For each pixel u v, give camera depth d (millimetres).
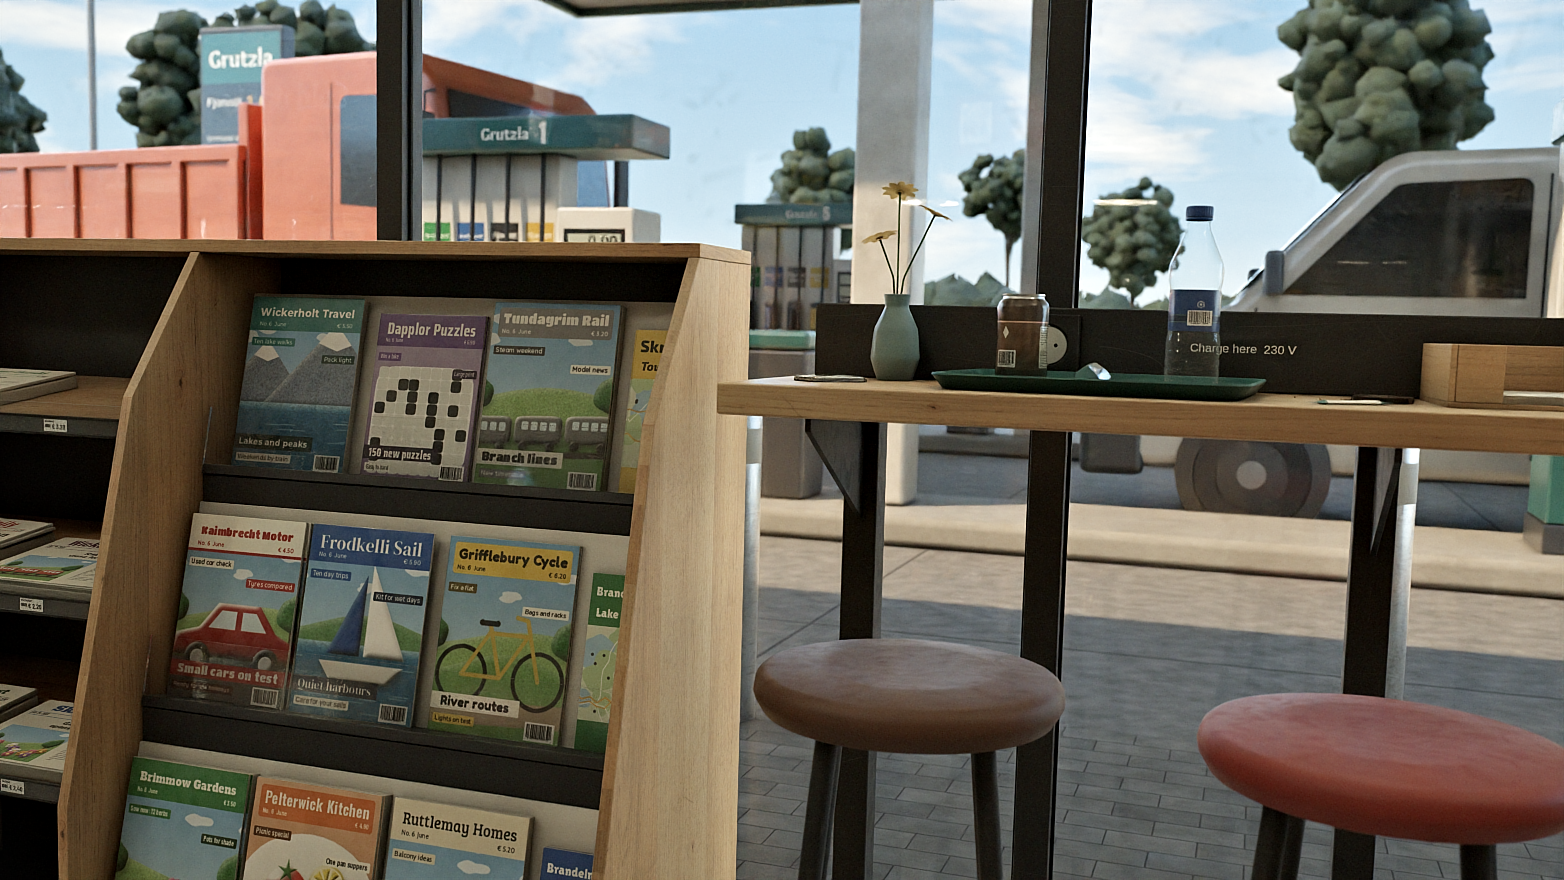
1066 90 1923
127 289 2444
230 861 1991
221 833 2002
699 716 1974
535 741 1937
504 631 1976
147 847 2039
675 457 1842
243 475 2158
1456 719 1377
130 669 2071
